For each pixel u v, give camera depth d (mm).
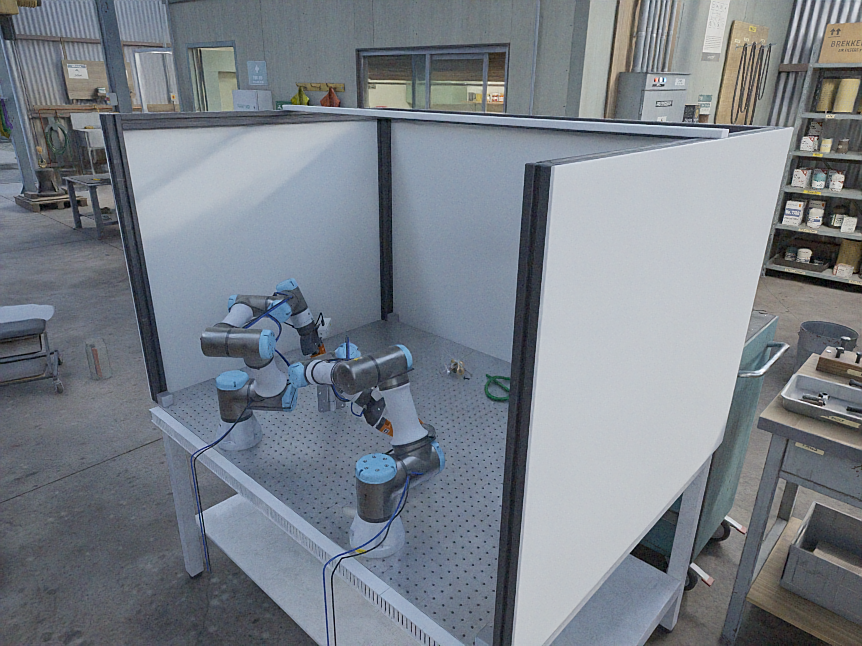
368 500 1309
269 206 2124
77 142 10669
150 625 2059
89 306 4905
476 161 2144
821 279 5827
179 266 1940
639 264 1010
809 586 1903
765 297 5315
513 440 916
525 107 3602
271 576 1955
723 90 4787
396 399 1380
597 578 1279
